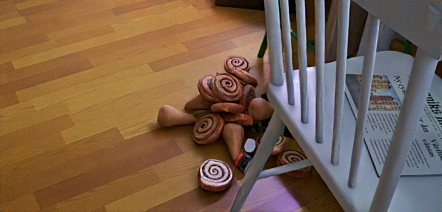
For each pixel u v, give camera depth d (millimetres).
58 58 1638
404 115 454
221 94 1346
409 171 687
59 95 1473
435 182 678
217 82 1352
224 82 1359
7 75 1537
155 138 1352
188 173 1255
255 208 1176
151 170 1252
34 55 1643
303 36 643
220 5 2033
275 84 841
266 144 938
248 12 2013
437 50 371
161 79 1581
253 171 998
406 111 448
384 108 807
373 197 587
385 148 724
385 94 841
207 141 1313
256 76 1635
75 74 1569
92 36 1771
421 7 373
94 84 1532
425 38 379
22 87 1491
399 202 643
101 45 1724
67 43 1720
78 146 1300
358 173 684
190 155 1309
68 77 1553
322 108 676
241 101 1396
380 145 729
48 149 1280
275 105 821
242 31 1877
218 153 1324
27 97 1453
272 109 1380
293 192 1227
